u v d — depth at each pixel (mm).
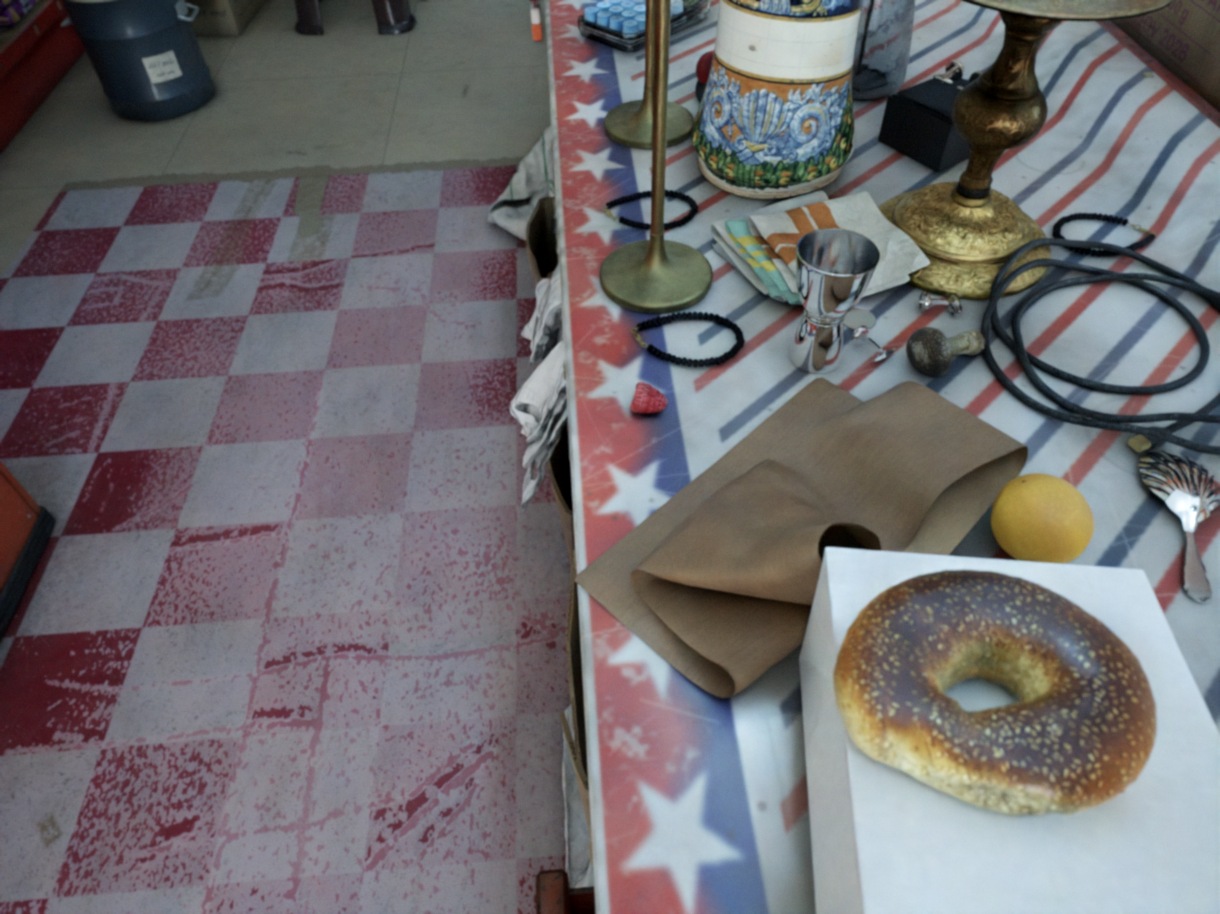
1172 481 484
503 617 1348
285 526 1479
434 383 1718
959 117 578
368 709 1247
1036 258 627
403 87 2627
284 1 3124
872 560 363
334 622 1347
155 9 2327
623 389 562
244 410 1676
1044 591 312
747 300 623
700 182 735
